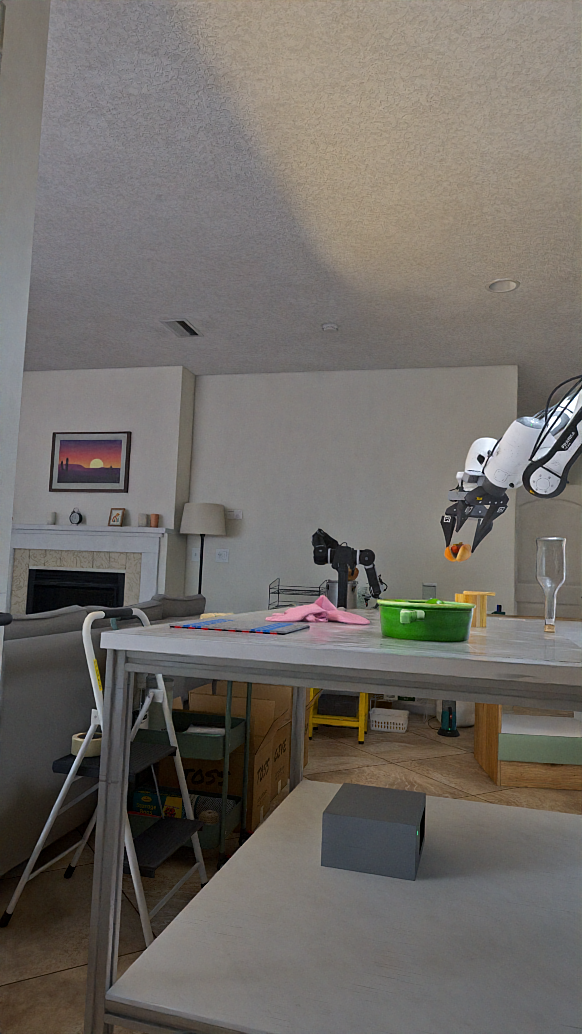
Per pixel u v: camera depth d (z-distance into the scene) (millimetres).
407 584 5439
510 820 2365
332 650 1247
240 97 2469
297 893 1762
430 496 5456
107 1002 1317
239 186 3043
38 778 2236
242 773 2777
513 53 2210
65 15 2131
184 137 2712
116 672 1384
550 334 4695
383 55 2241
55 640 2335
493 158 2764
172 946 1491
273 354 5379
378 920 1641
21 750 2146
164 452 5739
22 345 1135
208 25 2148
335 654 1245
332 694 4597
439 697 1198
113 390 5908
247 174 2948
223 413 5952
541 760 3528
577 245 3446
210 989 1344
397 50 2218
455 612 1472
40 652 2232
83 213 3334
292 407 5803
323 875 1873
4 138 1076
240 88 2423
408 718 5143
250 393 5907
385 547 5507
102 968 1326
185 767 2830
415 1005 1320
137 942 1928
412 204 3131
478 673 1174
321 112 2531
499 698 1171
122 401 5877
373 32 2148
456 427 5454
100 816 1355
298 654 1264
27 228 1141
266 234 3467
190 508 5545
